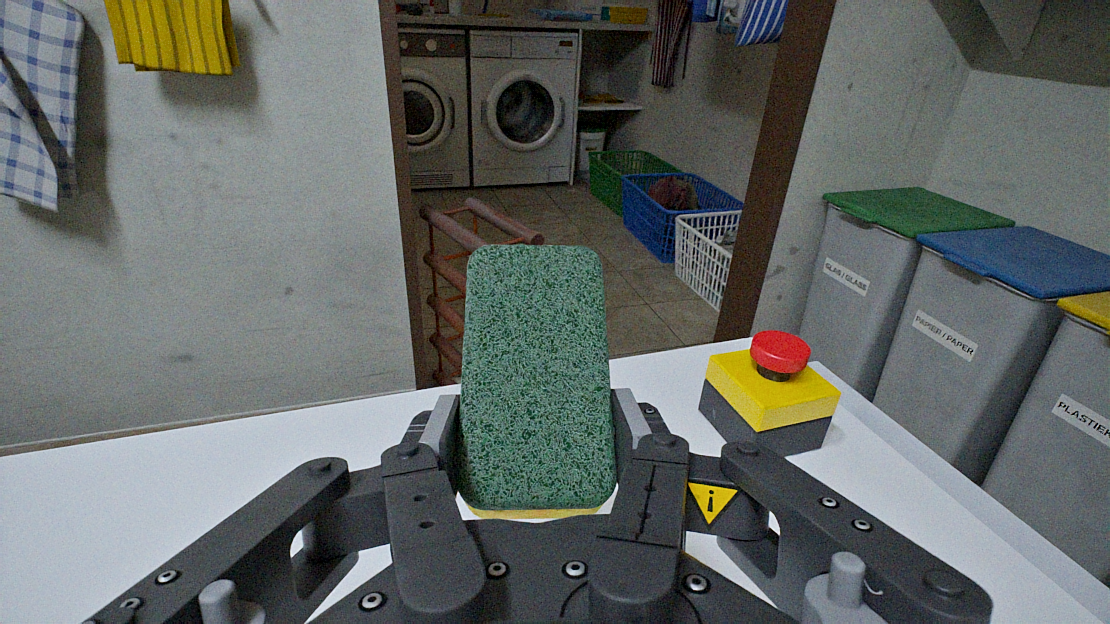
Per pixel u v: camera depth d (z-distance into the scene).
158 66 0.945
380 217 1.265
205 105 1.064
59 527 0.335
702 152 2.839
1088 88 1.290
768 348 0.396
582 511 0.162
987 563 0.342
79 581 0.306
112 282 1.170
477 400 0.163
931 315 1.300
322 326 1.354
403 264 1.336
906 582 0.086
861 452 0.423
